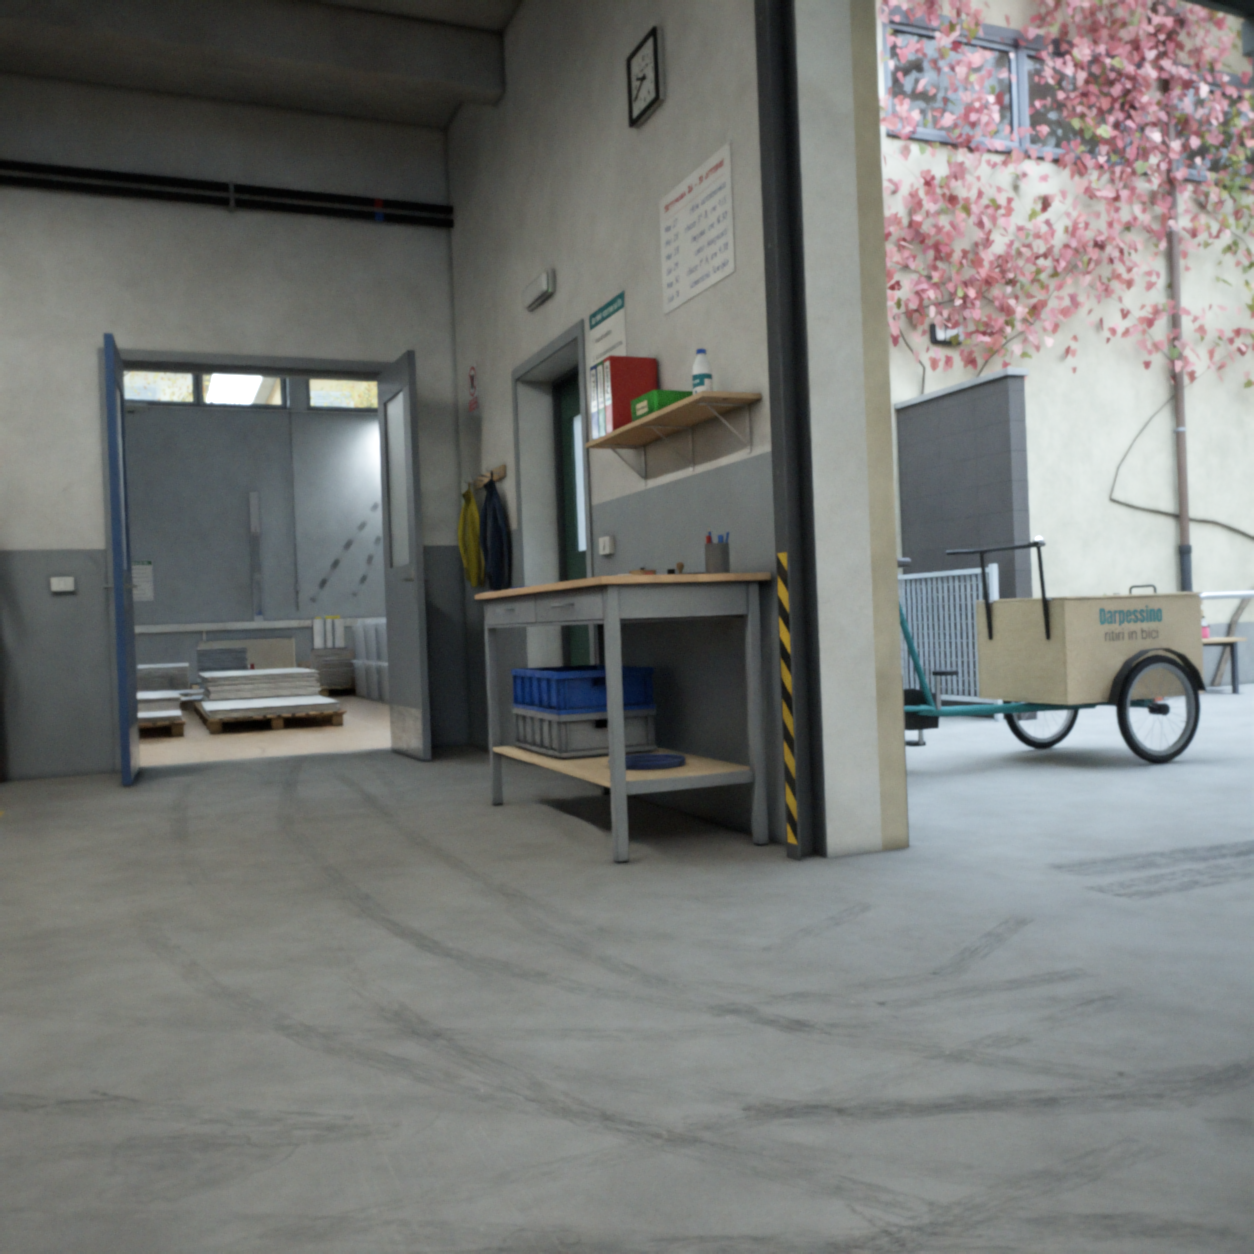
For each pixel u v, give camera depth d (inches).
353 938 113.21
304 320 283.62
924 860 138.56
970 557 321.17
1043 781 197.65
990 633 227.58
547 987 95.46
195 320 274.00
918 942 104.27
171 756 299.02
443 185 297.29
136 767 255.61
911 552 345.71
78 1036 87.99
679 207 173.34
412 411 263.05
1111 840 146.00
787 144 144.13
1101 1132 65.31
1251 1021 81.56
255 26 230.84
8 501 258.54
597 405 184.73
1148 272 387.33
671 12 173.66
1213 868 128.58
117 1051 84.43
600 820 175.79
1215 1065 74.09
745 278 155.82
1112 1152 62.87
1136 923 107.68
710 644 169.50
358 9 238.79
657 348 182.85
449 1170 63.79
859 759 144.14
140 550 700.72
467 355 287.18
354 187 288.62
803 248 142.13
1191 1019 82.41
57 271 262.84
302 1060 81.20
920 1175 61.14
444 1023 87.69
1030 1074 73.81
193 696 485.16
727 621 164.28
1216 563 400.18
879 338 145.98
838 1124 67.65
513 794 206.81
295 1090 75.88
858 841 143.95
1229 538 402.69
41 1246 57.41
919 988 91.52
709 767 156.02
